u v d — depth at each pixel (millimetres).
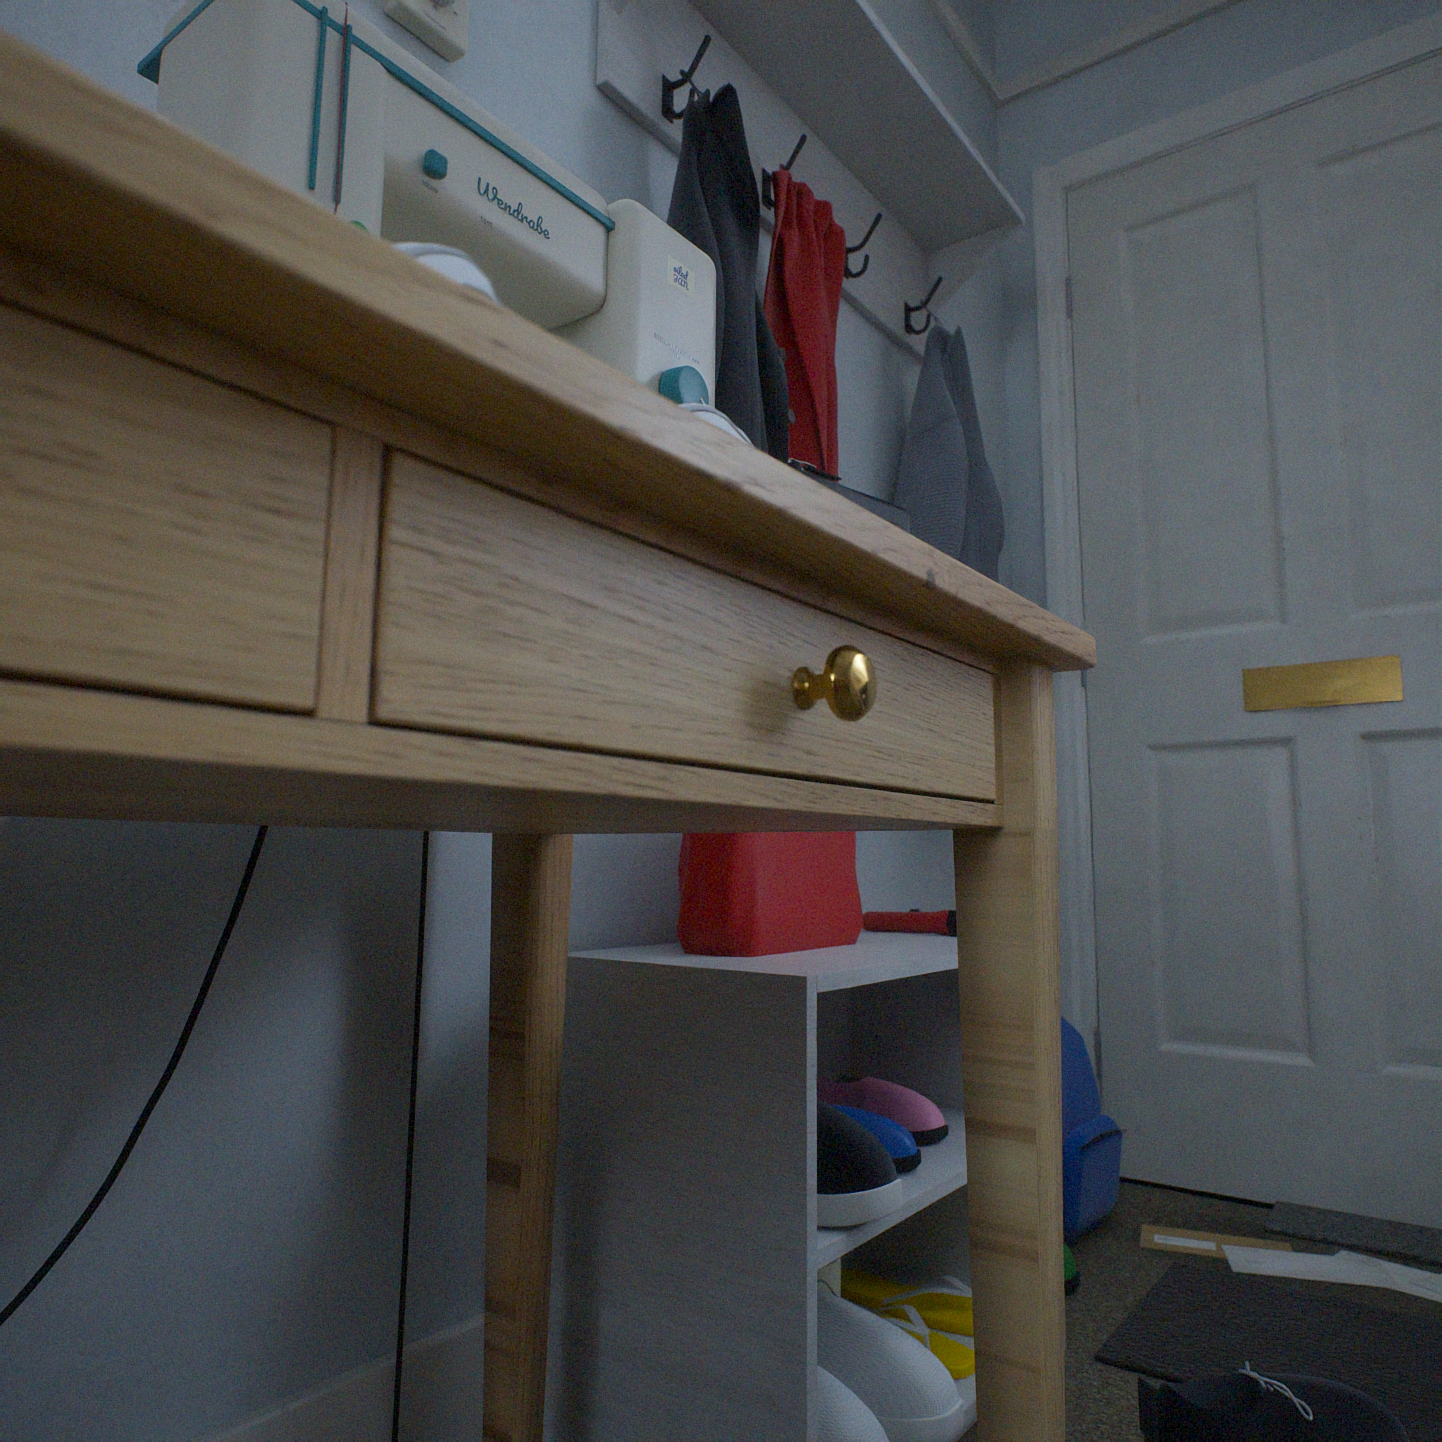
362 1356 887
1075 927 2068
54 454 231
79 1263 720
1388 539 1837
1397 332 1866
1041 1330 620
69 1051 725
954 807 602
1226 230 2065
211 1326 788
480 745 325
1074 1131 1617
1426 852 1751
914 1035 1439
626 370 680
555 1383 992
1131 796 2044
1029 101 2352
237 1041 821
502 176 619
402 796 386
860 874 1630
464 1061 995
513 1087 900
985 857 667
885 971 990
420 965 920
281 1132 844
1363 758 1825
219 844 821
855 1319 1038
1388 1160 1729
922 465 1735
